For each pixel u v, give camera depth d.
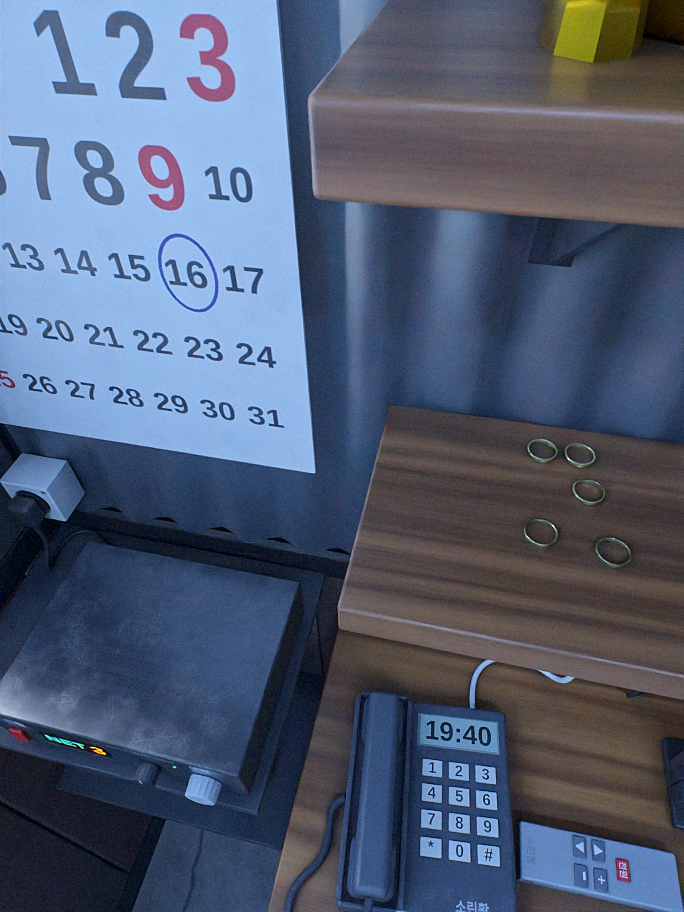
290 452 0.571
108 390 0.566
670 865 0.576
